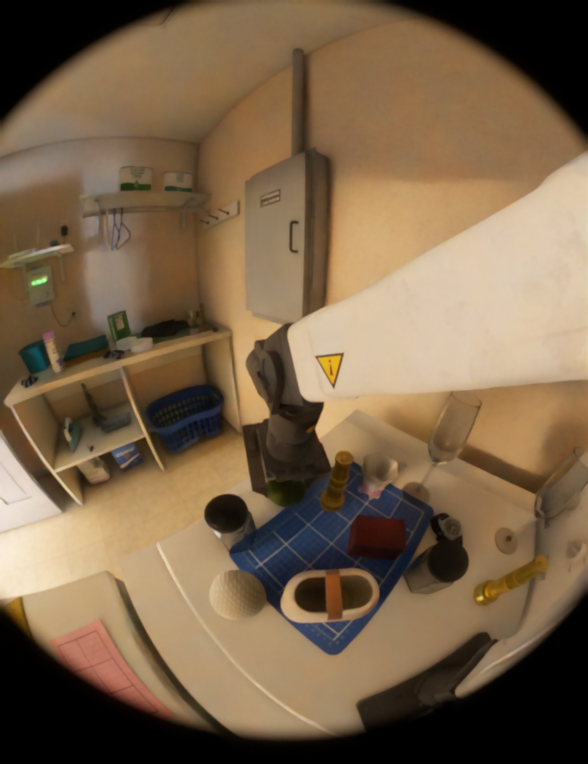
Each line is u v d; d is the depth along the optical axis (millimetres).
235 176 930
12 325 684
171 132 868
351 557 238
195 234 1441
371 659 94
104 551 688
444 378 63
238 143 825
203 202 1252
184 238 1395
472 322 51
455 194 355
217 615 155
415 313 69
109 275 1115
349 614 113
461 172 314
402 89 267
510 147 180
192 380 1864
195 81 449
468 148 264
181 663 83
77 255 904
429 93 228
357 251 631
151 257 1281
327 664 97
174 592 182
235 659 101
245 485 370
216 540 262
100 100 311
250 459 290
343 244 658
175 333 1316
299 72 379
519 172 202
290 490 304
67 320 989
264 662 101
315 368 125
